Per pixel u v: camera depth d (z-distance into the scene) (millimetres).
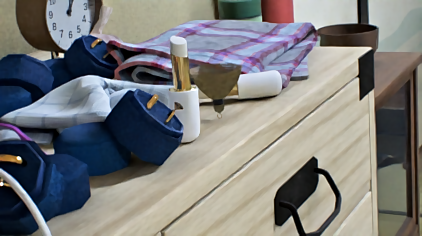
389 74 1377
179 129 586
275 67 799
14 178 471
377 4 2670
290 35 879
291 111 708
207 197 577
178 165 581
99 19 915
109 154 573
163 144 567
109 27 1238
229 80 666
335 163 822
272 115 684
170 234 530
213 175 581
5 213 464
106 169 573
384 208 1620
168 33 892
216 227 589
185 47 615
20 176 471
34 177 469
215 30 911
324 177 794
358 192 898
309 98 746
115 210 509
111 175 573
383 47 2760
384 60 1481
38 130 685
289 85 779
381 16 2719
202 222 569
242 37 868
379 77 1363
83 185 521
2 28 1029
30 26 914
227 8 1435
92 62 807
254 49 822
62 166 514
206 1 1513
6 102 716
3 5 1028
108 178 567
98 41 822
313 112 761
